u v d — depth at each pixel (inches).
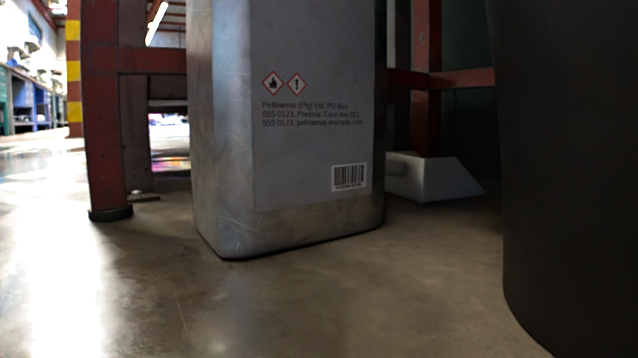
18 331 5.72
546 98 4.94
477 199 17.45
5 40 197.45
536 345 5.67
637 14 3.24
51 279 8.13
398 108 27.32
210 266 9.61
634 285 3.81
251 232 9.96
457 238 11.76
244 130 9.42
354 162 11.65
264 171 9.88
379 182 12.50
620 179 3.87
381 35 11.62
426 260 9.98
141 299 7.58
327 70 10.55
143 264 9.55
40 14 306.87
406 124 28.08
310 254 10.59
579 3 3.91
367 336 6.41
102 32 12.43
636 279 3.78
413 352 5.86
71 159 36.61
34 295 7.20
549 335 5.35
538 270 5.63
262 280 8.82
